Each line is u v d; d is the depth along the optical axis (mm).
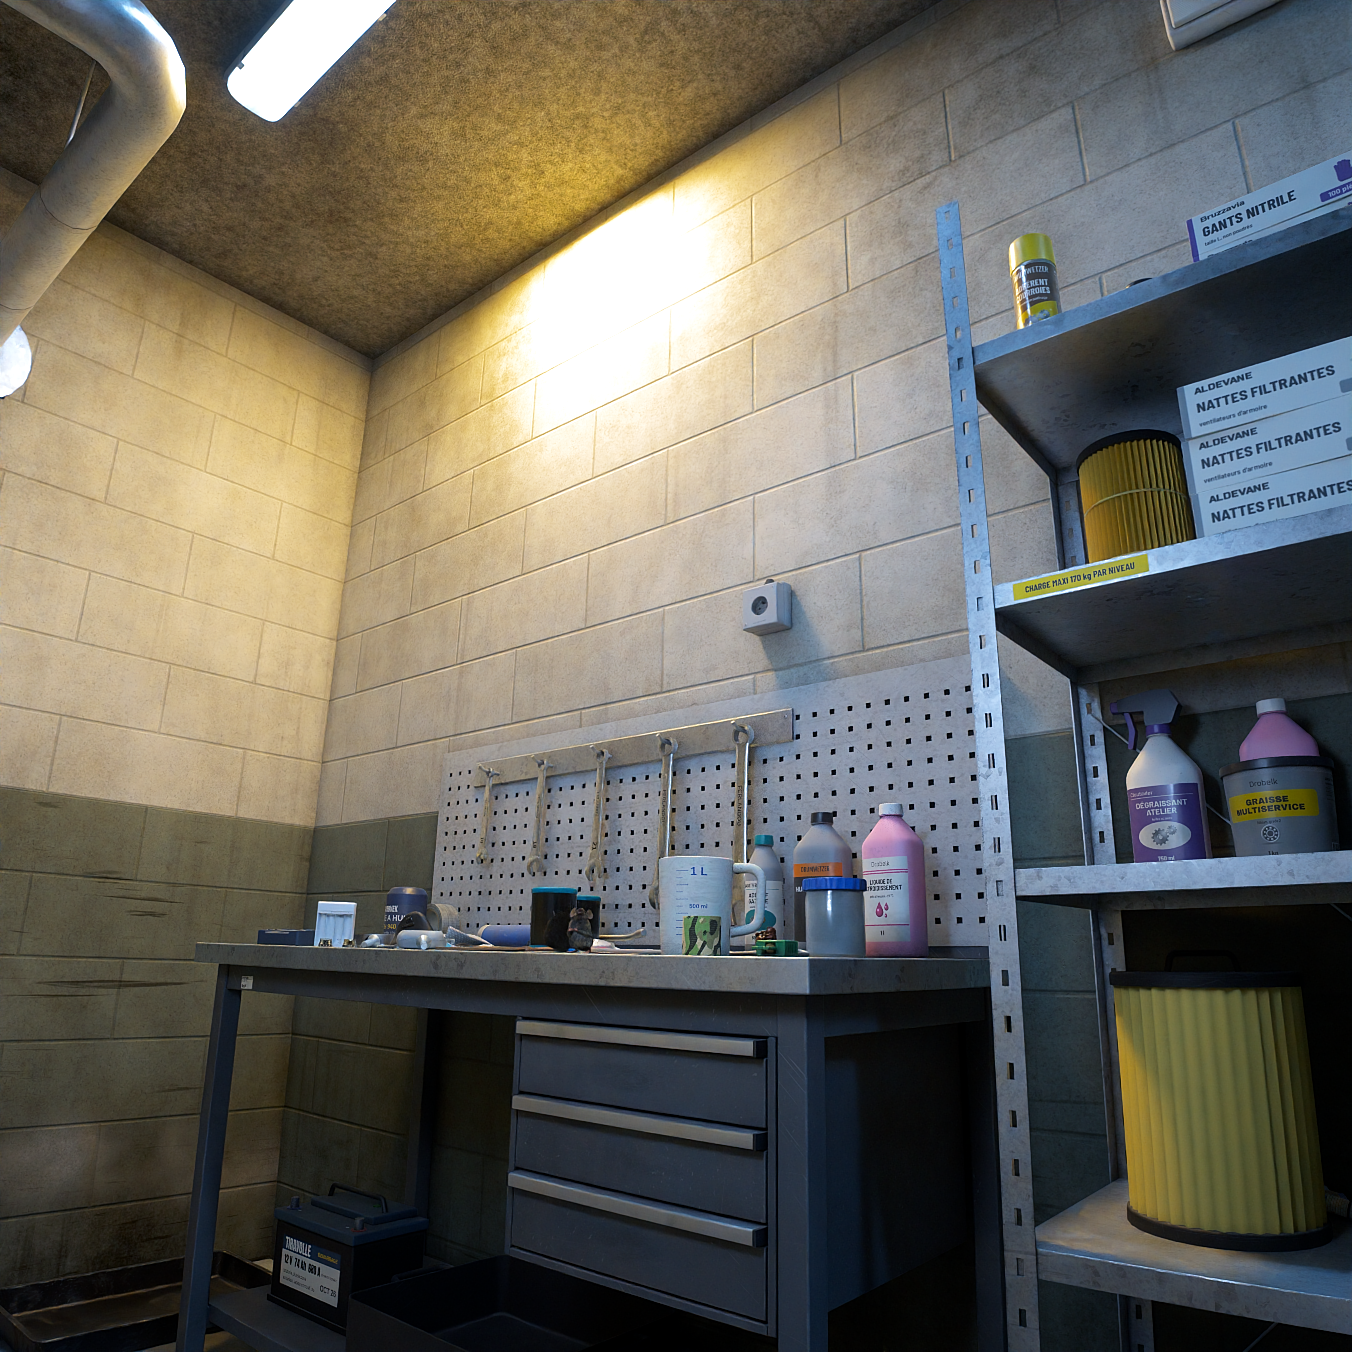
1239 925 1292
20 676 2346
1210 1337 1197
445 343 3056
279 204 2638
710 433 2180
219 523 2824
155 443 2709
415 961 1473
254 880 2730
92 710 2467
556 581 2414
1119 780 1441
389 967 1512
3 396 2409
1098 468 1383
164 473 2717
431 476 2920
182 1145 2451
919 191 1947
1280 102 1500
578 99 2300
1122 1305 1251
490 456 2736
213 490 2825
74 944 2340
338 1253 1736
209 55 2170
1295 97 1486
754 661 1948
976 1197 1385
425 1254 2175
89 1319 2052
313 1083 2611
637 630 2187
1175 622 1305
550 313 2709
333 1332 1686
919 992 1290
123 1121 2353
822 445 1961
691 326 2306
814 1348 980
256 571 2892
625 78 2240
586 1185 1225
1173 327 1234
